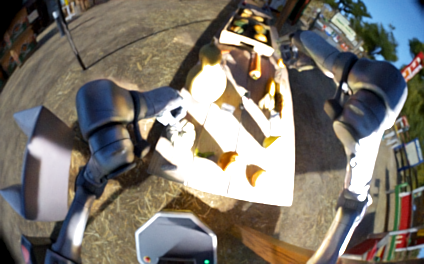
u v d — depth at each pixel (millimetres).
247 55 824
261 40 801
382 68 79
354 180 188
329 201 1334
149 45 1649
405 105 4316
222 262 882
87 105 122
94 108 127
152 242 652
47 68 1026
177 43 1774
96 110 129
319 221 1202
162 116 280
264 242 577
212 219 1027
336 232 205
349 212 225
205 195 1094
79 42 1429
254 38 800
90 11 2138
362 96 103
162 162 459
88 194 262
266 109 654
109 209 833
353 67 121
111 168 143
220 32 894
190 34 1949
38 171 294
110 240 720
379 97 87
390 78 70
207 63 418
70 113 996
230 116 595
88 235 653
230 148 538
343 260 202
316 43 167
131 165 163
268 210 1152
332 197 1367
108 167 140
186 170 469
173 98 286
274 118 625
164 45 1702
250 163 533
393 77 66
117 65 1389
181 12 2360
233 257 918
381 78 80
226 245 955
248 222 1074
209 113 577
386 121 85
